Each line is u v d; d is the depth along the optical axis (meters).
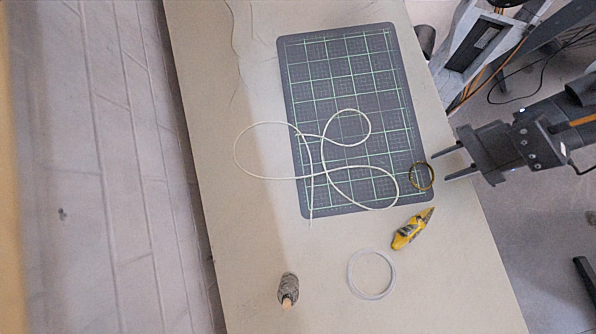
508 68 1.308
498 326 0.431
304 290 0.441
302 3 0.538
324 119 0.490
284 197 0.468
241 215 0.463
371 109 0.494
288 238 0.456
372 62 0.511
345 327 0.431
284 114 0.496
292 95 0.499
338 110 0.494
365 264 0.448
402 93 0.499
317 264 0.448
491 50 0.563
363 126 0.488
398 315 0.434
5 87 0.053
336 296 0.439
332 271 0.446
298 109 0.494
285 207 0.465
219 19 0.532
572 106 0.293
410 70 0.511
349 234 0.457
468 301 0.437
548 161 0.272
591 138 0.292
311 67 0.509
